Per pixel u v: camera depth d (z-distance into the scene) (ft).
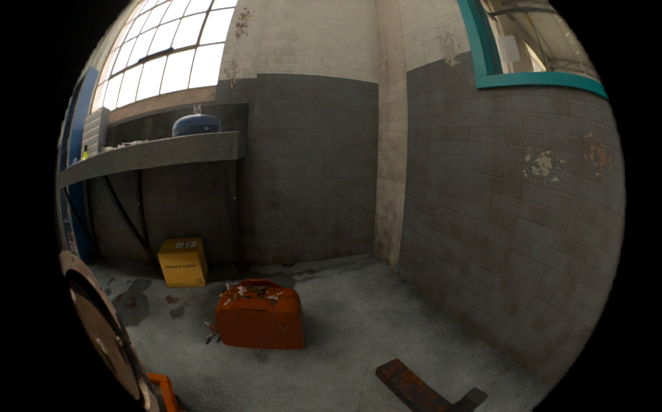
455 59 2.844
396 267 5.064
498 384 1.433
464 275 3.123
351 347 2.810
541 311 1.584
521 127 2.024
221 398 1.485
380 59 5.016
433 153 3.776
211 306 3.368
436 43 3.134
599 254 0.777
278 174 4.932
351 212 5.713
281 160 4.893
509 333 2.018
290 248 5.356
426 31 3.267
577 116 1.070
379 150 5.561
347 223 5.736
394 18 4.081
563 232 1.484
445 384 1.845
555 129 1.495
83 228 2.512
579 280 1.066
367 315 3.576
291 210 5.190
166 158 2.529
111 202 3.577
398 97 4.570
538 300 1.694
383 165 5.437
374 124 5.461
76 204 2.324
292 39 4.326
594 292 0.668
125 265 3.680
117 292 2.524
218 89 4.314
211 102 4.328
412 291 4.246
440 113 3.470
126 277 3.221
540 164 1.821
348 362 2.504
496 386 1.414
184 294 3.492
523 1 4.452
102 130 2.769
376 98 5.340
